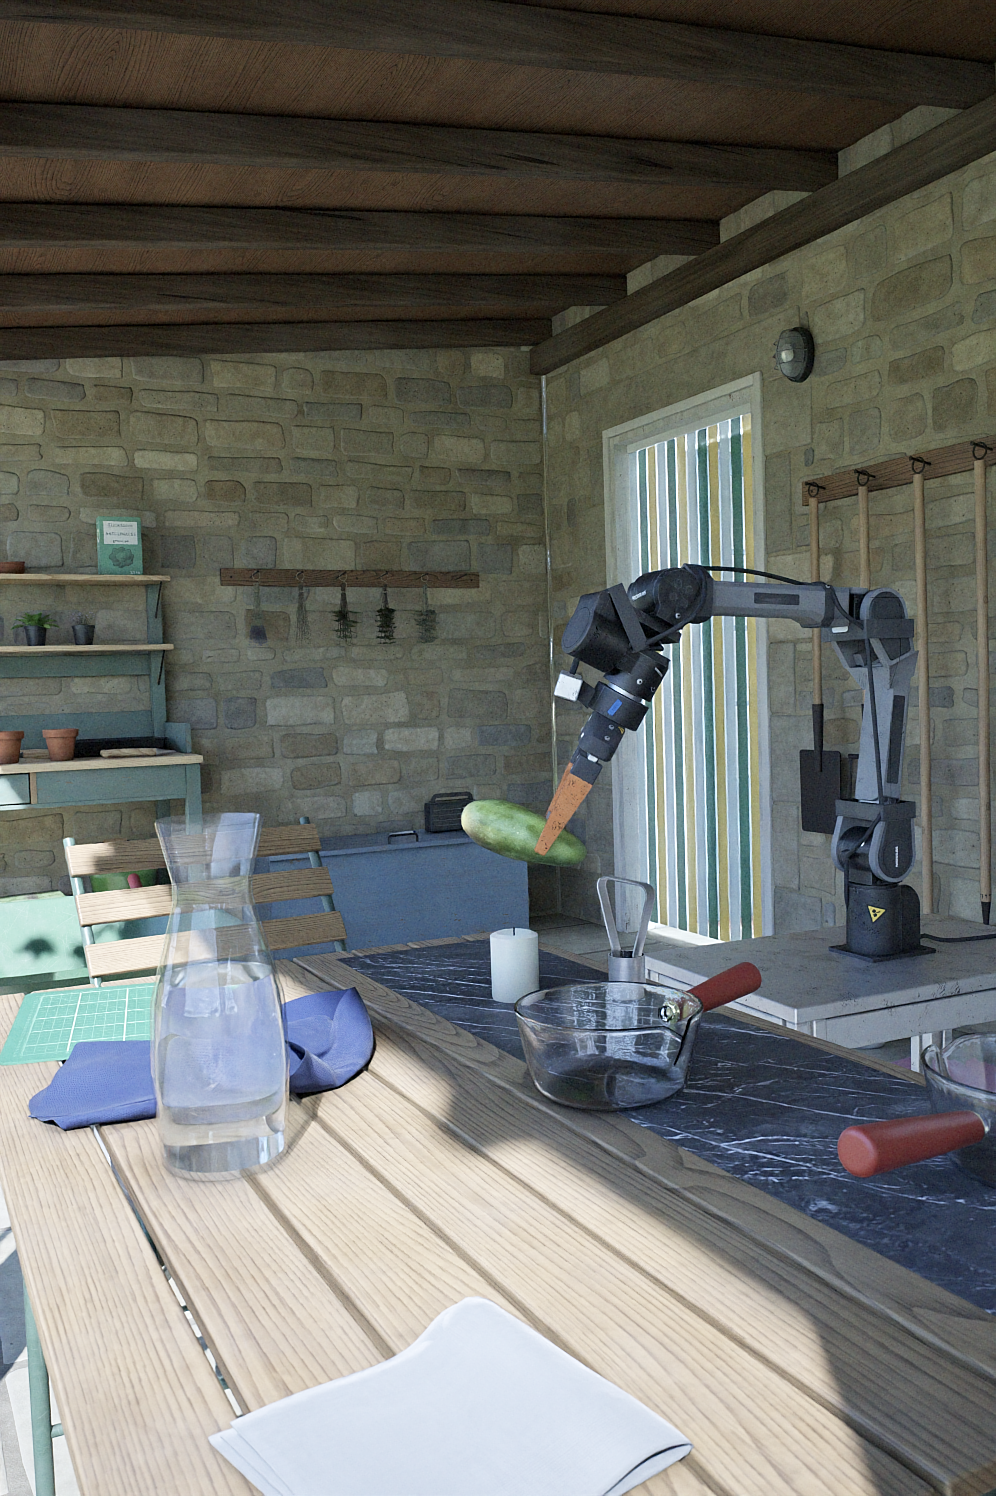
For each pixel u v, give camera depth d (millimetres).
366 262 4234
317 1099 960
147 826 4748
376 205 3689
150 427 4710
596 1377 534
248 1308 631
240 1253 695
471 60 2821
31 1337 1313
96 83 2673
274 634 4960
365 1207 753
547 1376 530
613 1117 898
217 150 2895
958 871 3505
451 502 5301
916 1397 531
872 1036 1267
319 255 4086
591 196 3875
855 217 3694
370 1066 1043
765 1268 656
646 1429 494
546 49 2606
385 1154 840
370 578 5115
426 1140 864
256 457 4906
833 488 3837
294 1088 945
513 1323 573
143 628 4720
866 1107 897
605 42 2674
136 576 4497
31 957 2825
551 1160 820
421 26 2473
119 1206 765
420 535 5246
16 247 3306
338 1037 1081
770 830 4223
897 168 3468
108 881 4272
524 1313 631
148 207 3413
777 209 4042
